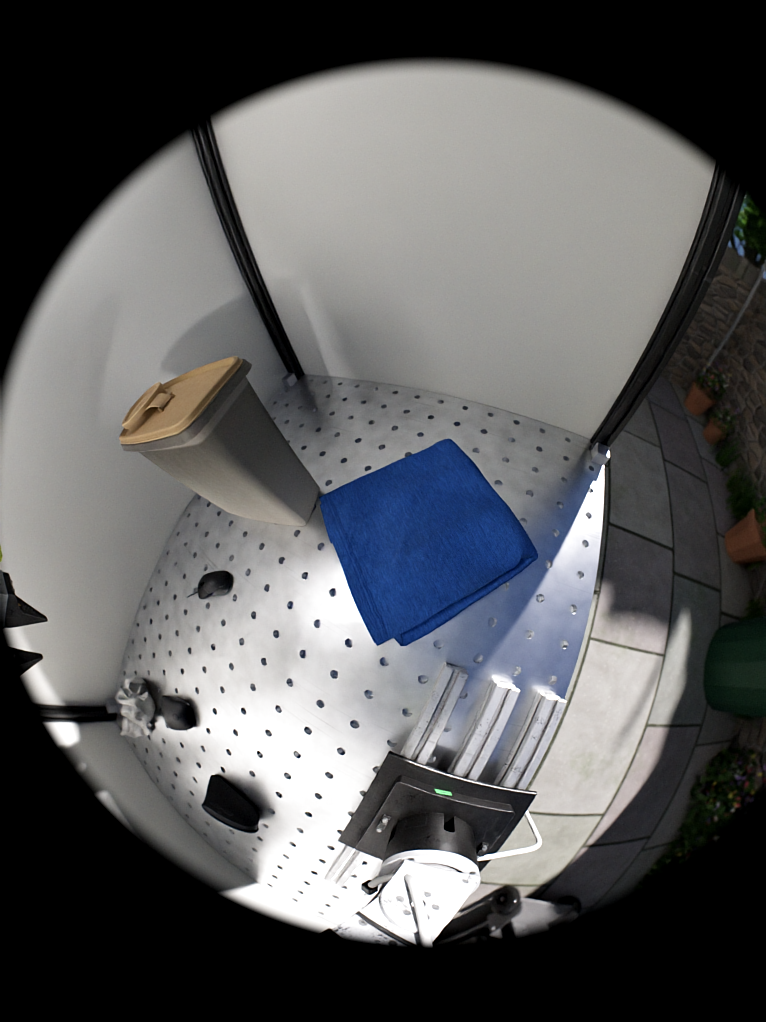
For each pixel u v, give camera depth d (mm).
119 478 220
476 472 363
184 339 255
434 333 359
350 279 302
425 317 337
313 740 203
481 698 232
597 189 86
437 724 198
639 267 140
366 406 474
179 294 196
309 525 353
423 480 360
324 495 366
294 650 264
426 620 277
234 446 192
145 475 274
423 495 351
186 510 382
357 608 290
